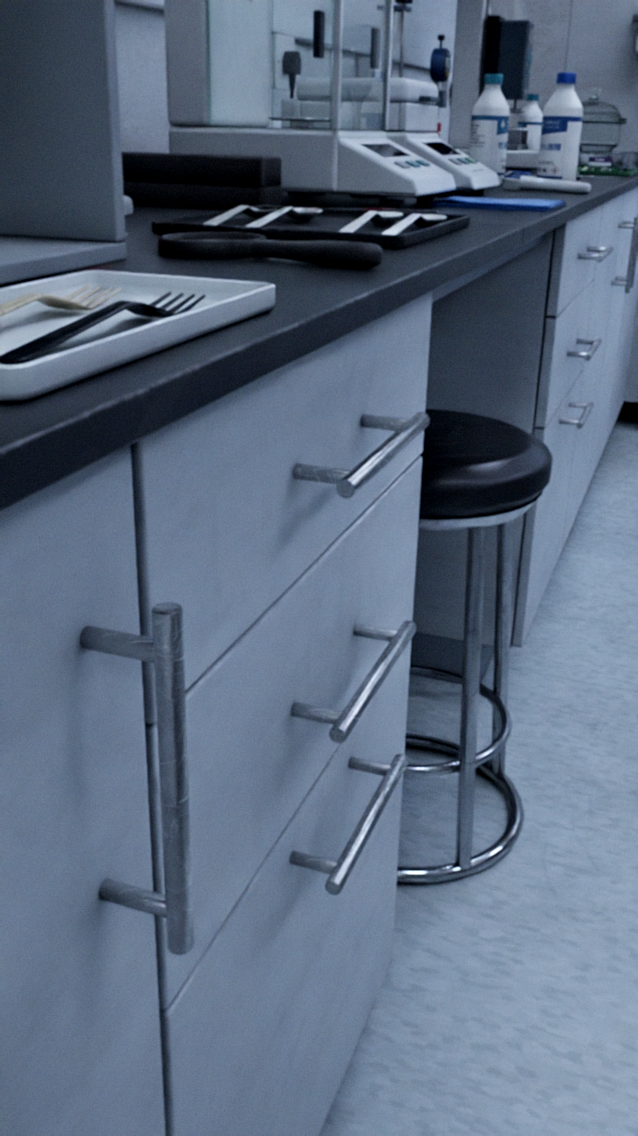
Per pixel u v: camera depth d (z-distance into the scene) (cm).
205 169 122.0
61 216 69.3
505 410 170.2
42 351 42.1
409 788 160.7
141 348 43.9
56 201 69.1
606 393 279.3
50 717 40.6
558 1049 115.5
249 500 56.2
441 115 306.3
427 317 86.4
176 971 56.6
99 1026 48.7
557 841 149.5
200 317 48.6
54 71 65.9
